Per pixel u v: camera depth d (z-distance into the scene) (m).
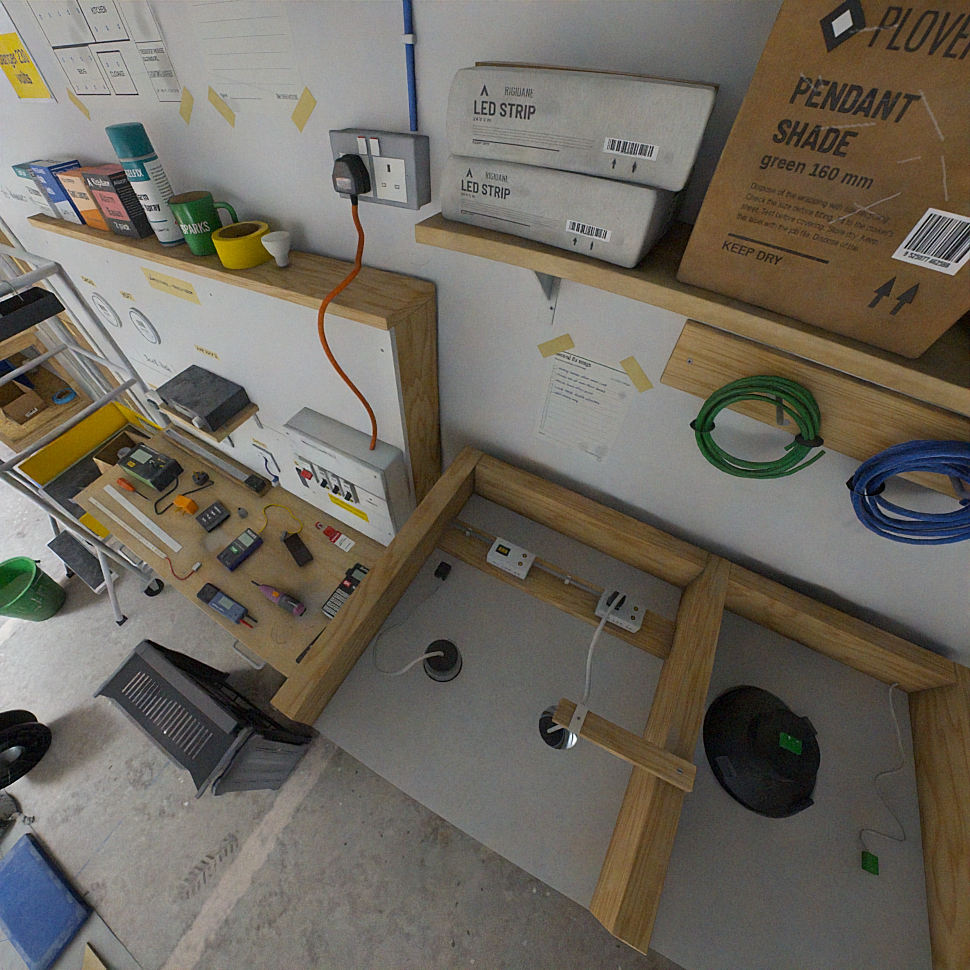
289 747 1.390
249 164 0.623
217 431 0.912
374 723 0.599
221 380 0.948
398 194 0.504
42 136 0.837
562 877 0.483
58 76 0.674
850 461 0.487
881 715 0.602
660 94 0.231
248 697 1.686
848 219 0.220
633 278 0.304
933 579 0.533
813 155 0.209
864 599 0.626
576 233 0.314
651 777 0.492
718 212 0.255
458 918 1.255
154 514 1.255
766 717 0.546
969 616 0.540
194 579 1.122
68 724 1.561
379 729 0.594
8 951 1.116
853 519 0.540
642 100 0.237
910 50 0.164
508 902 1.286
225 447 1.367
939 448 0.372
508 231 0.346
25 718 1.462
